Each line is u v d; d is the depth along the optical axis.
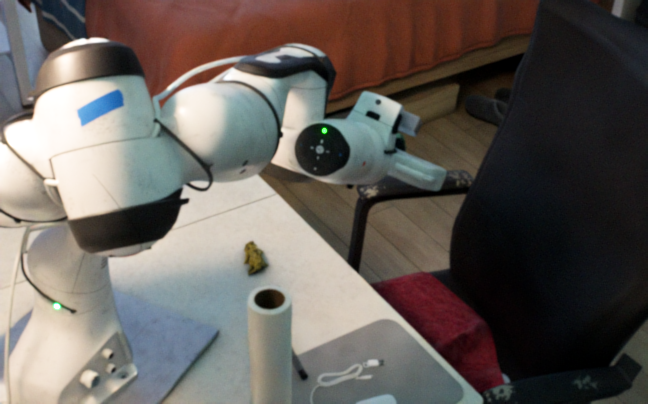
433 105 3.413
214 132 0.920
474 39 3.203
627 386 1.463
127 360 1.389
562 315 1.571
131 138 0.884
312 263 1.625
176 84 1.030
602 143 1.531
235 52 2.720
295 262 1.626
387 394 1.379
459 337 1.781
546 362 1.601
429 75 3.220
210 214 1.736
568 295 1.567
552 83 1.666
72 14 3.259
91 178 0.874
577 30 1.588
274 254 1.643
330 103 3.036
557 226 1.620
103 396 1.345
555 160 1.647
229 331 1.484
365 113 1.305
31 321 1.333
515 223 1.716
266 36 2.761
